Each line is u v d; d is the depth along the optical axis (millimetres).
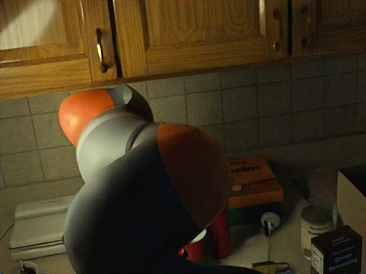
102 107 917
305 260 1193
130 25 1041
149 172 559
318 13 1125
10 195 1432
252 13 1092
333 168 1586
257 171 1419
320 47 1144
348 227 1082
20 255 1245
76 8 1017
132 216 539
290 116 1548
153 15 1050
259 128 1540
